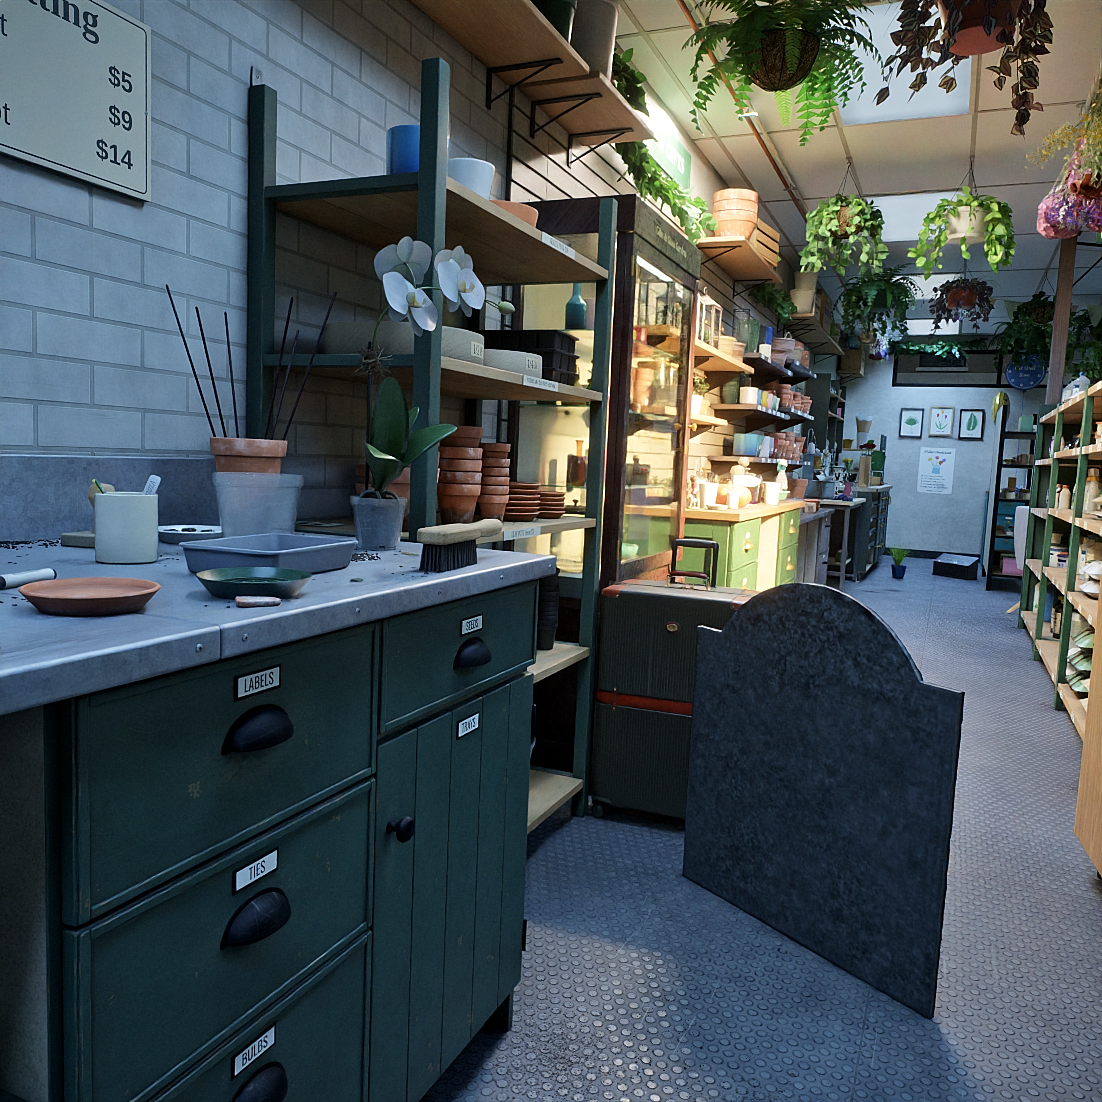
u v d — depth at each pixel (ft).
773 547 15.585
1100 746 7.651
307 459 6.946
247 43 6.041
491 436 9.674
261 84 6.038
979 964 6.569
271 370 6.306
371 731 3.810
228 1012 3.151
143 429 5.521
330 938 3.670
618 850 8.210
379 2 7.305
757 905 7.067
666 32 11.701
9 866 2.582
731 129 14.999
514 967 5.410
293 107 6.493
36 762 2.502
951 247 22.194
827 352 29.875
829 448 30.996
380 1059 4.099
